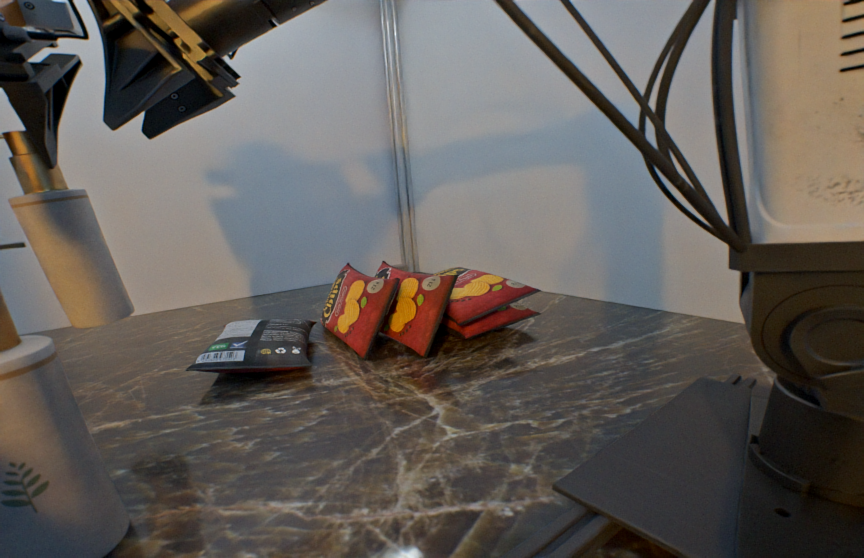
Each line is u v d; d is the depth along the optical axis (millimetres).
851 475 156
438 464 265
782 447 178
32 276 607
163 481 247
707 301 538
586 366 413
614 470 213
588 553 174
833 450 159
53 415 169
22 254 594
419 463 267
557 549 166
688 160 512
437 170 903
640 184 574
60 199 294
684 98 492
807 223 145
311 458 276
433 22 793
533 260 763
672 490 191
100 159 635
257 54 745
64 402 177
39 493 164
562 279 723
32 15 283
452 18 752
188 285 761
